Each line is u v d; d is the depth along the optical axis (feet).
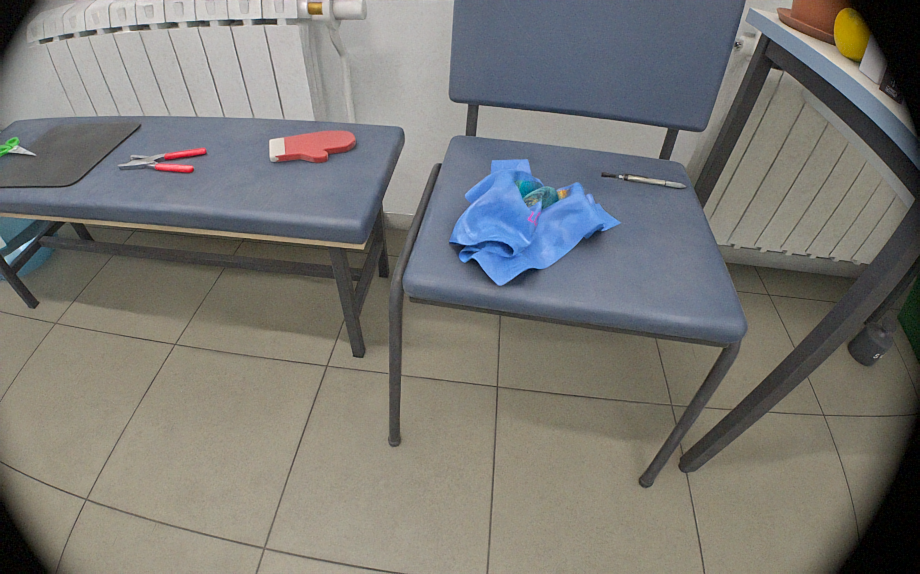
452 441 2.880
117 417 2.891
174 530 2.394
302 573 2.285
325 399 3.076
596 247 1.982
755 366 3.326
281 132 2.920
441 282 1.818
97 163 2.639
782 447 2.827
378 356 3.347
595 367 3.316
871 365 3.280
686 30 2.077
